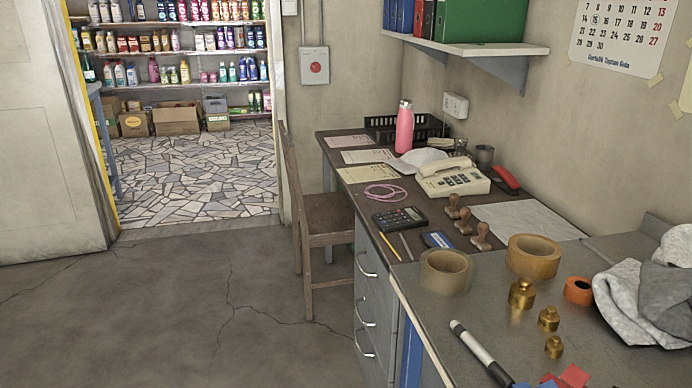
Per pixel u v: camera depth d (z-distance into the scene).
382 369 1.282
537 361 0.657
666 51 0.925
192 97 5.057
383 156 1.765
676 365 0.647
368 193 1.430
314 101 2.489
